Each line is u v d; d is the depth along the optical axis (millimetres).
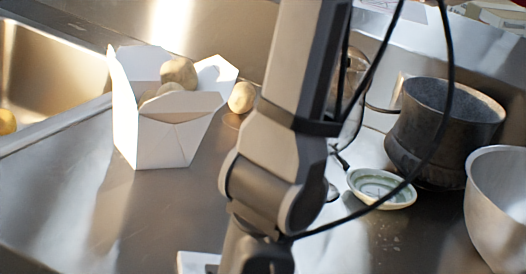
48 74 1344
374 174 1064
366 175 1060
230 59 1330
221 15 1313
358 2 1393
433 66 1186
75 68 1317
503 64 1239
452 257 939
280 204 678
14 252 761
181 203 916
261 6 1277
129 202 892
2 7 1402
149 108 912
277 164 680
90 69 1305
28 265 757
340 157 1105
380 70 1224
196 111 956
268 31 1285
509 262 837
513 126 1160
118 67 915
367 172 1061
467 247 970
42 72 1349
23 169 903
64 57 1321
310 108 657
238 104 1170
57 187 885
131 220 858
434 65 1185
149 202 902
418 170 665
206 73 1013
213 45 1336
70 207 853
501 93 1153
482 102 1116
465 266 926
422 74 1197
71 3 1437
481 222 860
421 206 1047
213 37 1332
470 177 887
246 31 1302
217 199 944
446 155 1035
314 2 618
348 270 864
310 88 646
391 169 1134
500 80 1151
